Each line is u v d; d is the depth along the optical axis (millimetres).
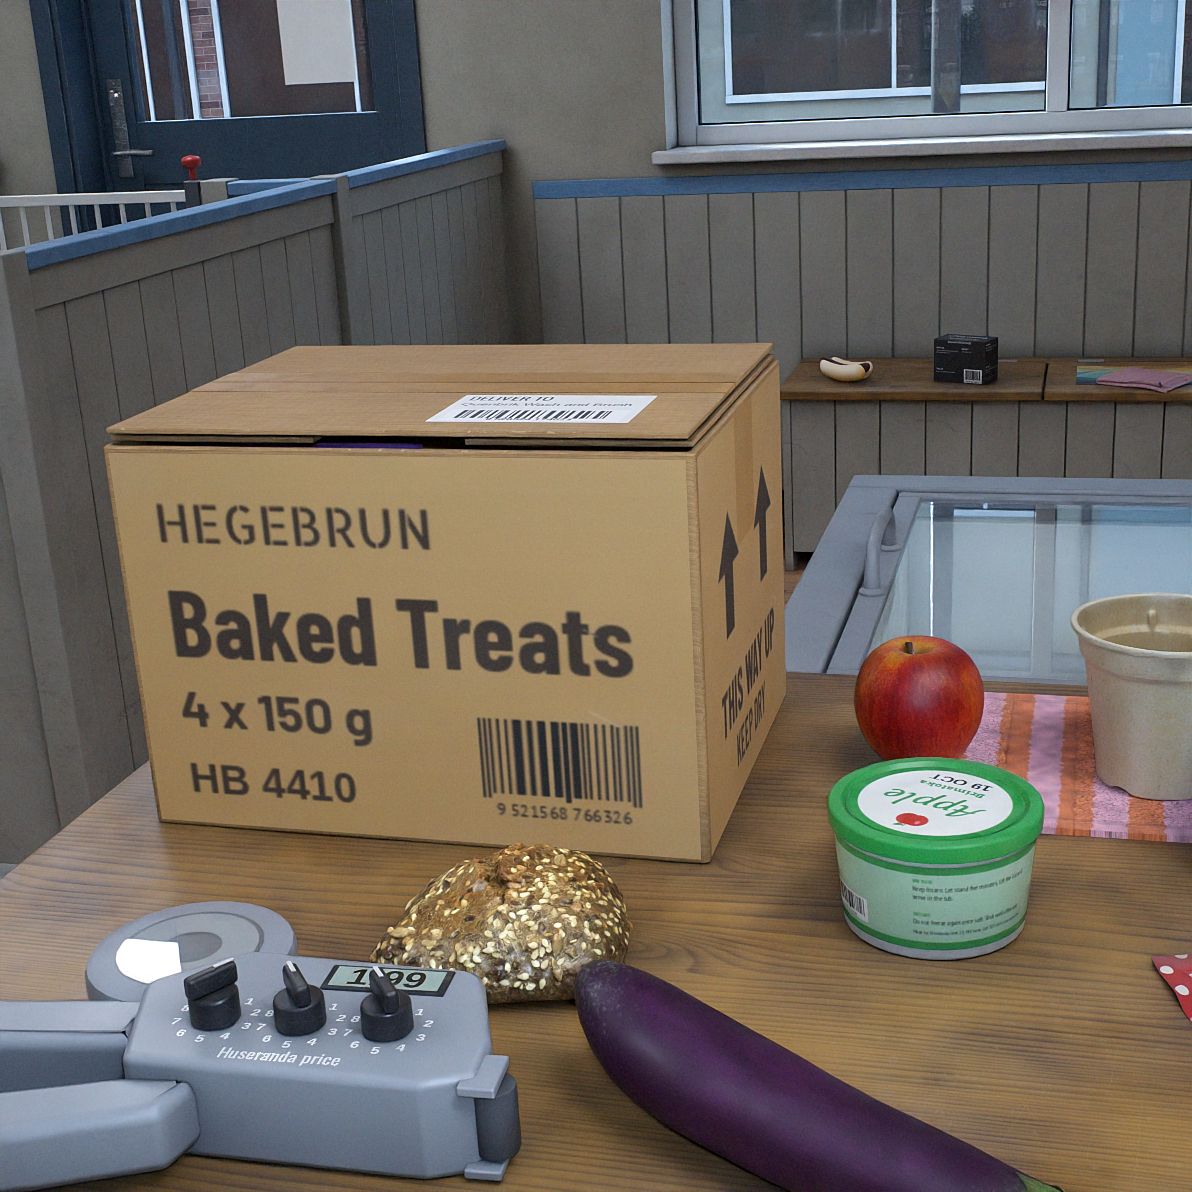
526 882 747
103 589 2740
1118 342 4233
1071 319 4245
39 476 2526
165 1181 628
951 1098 650
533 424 809
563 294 4567
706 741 823
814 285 4385
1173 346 4202
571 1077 677
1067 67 4188
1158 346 4211
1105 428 3924
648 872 836
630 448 1017
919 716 887
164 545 864
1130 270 4173
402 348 1026
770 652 983
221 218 3026
